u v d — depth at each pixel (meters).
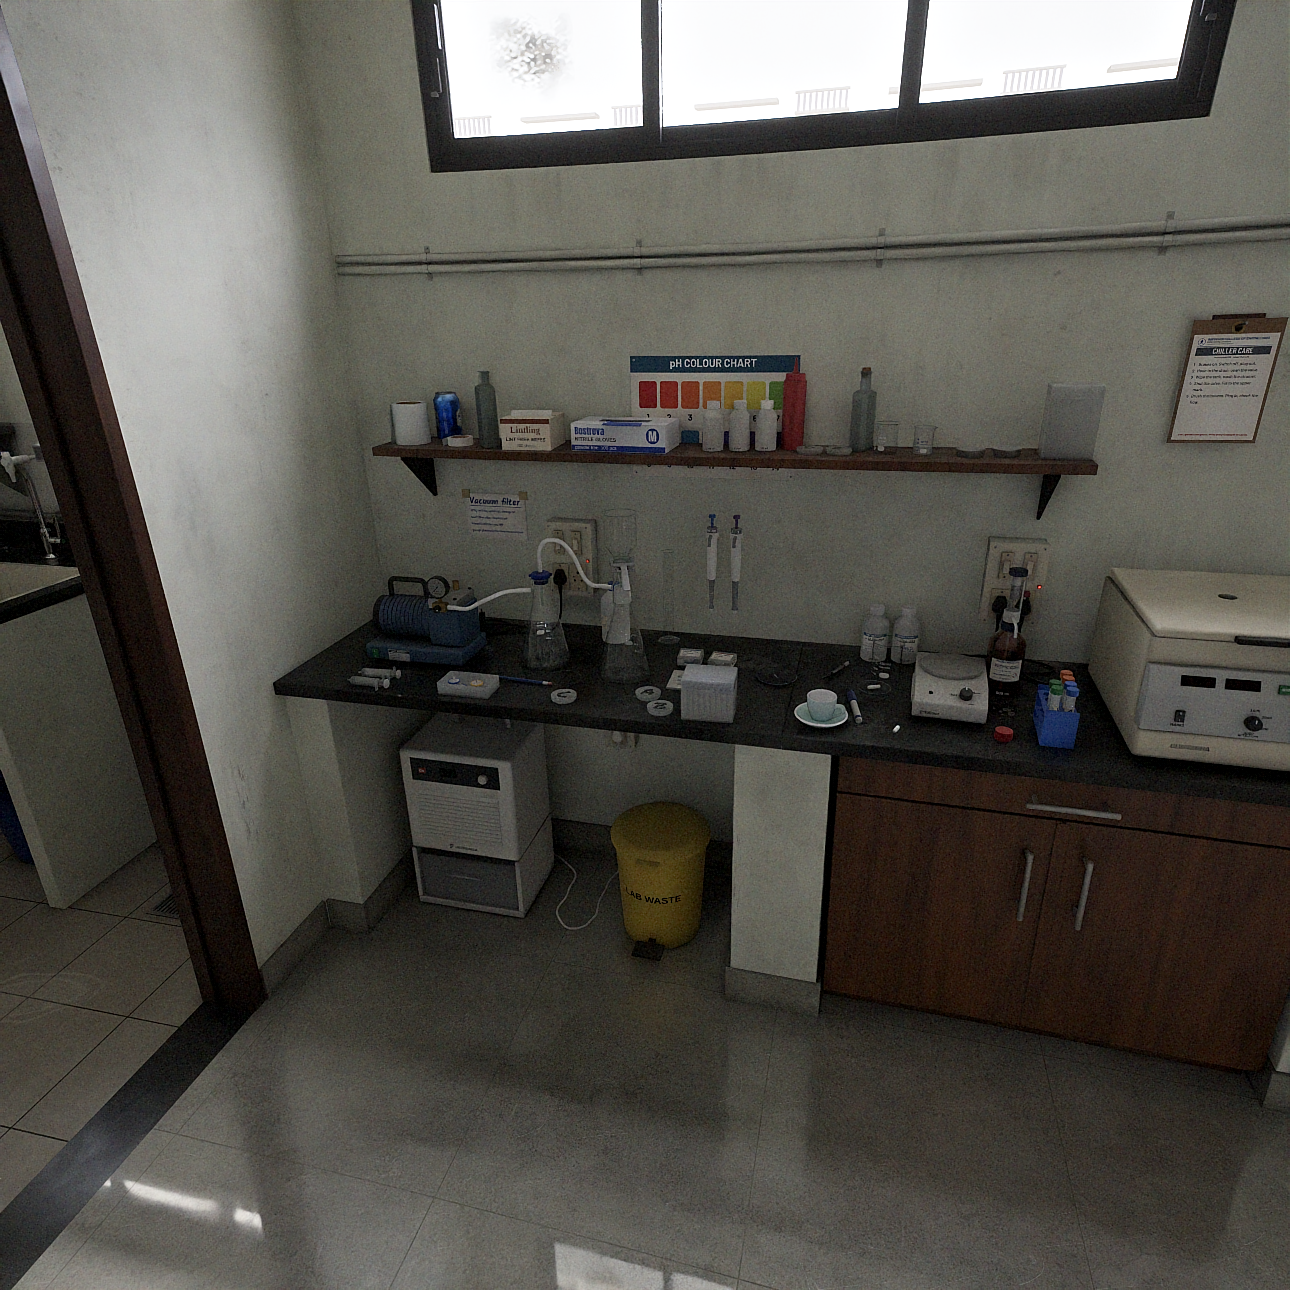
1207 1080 1.924
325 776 2.220
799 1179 1.721
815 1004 2.073
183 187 1.743
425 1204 1.694
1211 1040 1.856
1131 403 1.872
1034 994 1.922
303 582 2.189
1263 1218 1.655
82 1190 1.751
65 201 1.506
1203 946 1.778
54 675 2.435
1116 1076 1.932
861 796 1.851
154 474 1.719
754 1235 1.625
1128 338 1.829
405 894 2.546
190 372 1.789
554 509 2.315
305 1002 2.174
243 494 1.960
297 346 2.102
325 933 2.394
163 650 1.772
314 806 2.270
